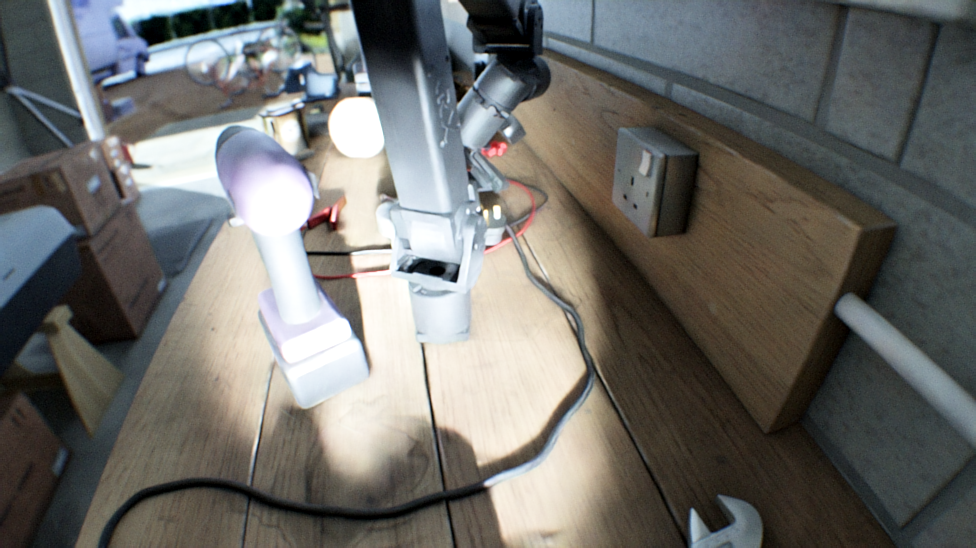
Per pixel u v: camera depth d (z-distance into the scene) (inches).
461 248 16.52
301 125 36.26
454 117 14.46
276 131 34.21
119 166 115.34
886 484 10.46
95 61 370.04
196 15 719.08
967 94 7.29
